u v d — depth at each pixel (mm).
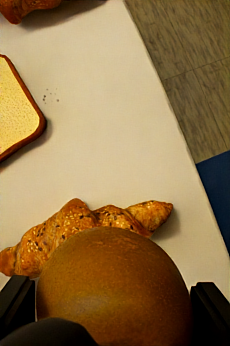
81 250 111
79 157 358
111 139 356
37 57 376
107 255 106
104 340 91
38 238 317
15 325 93
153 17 1140
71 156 359
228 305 100
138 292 96
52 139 364
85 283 98
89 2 376
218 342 87
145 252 111
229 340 85
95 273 100
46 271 116
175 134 349
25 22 383
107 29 370
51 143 363
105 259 104
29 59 377
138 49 363
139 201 346
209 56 1103
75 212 312
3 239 359
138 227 311
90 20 373
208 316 98
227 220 605
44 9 382
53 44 375
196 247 335
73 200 328
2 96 362
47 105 368
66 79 369
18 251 323
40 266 316
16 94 360
